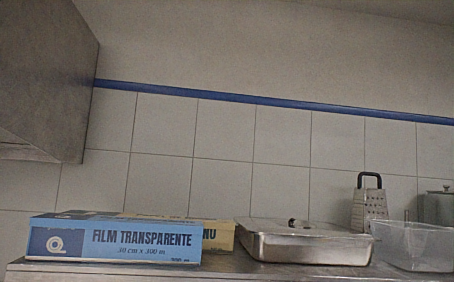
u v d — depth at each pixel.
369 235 0.658
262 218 0.822
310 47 1.018
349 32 1.046
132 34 0.943
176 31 0.964
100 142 0.884
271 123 0.961
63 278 0.501
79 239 0.532
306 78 1.001
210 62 0.965
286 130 0.964
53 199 0.846
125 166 0.884
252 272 0.547
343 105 1.005
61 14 0.654
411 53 1.067
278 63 0.995
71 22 0.708
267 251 0.620
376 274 0.600
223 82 0.961
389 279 0.574
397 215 0.974
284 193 0.935
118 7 0.950
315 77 1.006
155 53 0.945
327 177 0.961
